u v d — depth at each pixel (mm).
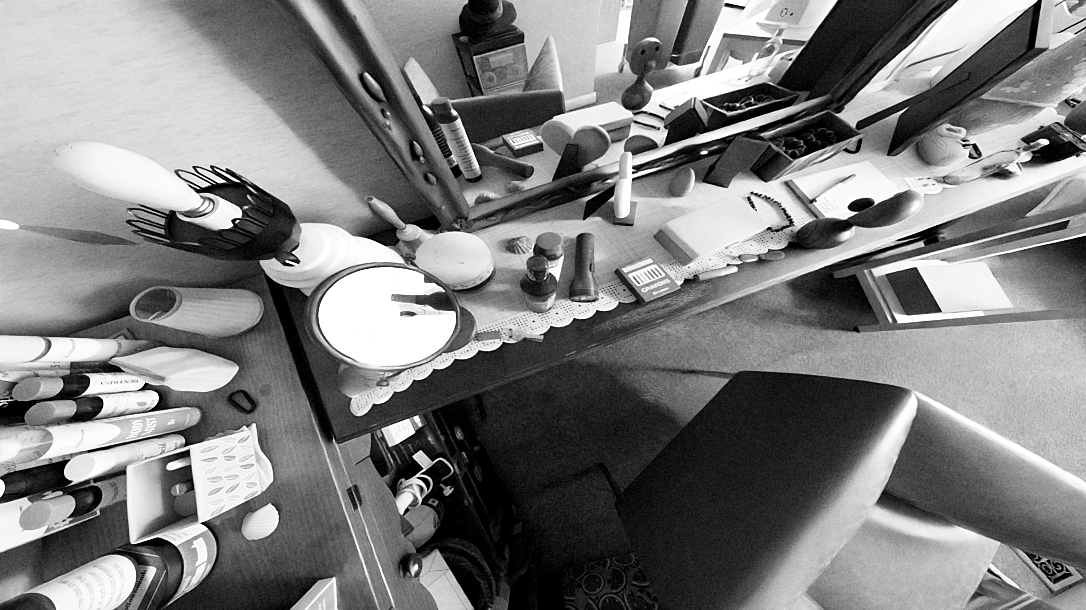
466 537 773
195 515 373
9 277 383
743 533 473
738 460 599
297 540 399
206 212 223
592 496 1061
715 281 492
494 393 1181
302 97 301
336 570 387
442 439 849
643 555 577
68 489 405
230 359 479
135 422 379
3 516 353
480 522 783
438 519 733
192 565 367
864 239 509
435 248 422
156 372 394
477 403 1171
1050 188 1401
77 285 436
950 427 468
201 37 235
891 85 614
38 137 259
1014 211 1368
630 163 451
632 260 507
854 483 444
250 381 467
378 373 405
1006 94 484
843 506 435
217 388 465
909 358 1178
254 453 429
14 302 425
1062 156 531
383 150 395
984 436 458
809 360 1187
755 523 473
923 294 1029
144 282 479
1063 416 1099
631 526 666
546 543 1021
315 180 404
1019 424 1094
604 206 542
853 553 592
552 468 1092
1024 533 473
